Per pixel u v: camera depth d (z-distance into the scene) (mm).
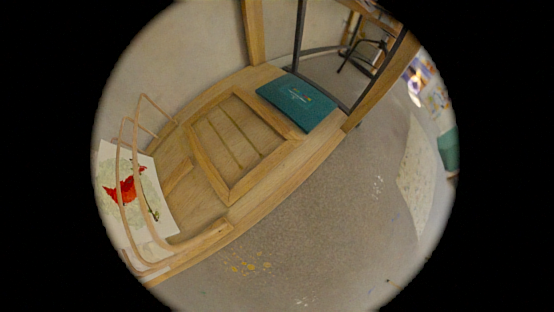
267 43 467
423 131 569
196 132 393
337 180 451
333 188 441
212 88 473
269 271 332
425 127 597
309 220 404
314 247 366
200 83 430
